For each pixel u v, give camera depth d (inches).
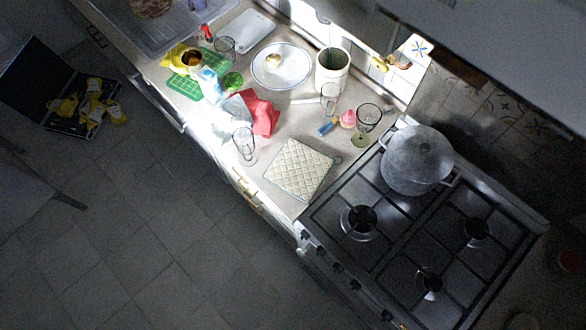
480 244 43.37
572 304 39.91
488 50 15.09
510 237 43.82
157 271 76.58
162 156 88.54
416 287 41.40
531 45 13.59
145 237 79.81
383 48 27.56
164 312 73.03
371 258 43.00
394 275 42.10
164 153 88.89
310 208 45.83
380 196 46.38
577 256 39.82
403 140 41.82
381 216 45.16
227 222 81.01
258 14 59.13
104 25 59.59
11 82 83.09
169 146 89.73
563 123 14.82
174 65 54.41
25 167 69.89
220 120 50.07
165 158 88.29
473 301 40.73
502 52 14.67
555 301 40.08
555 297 40.26
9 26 89.08
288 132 50.11
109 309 73.43
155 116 93.67
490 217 44.94
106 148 89.77
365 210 44.56
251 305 73.35
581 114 13.94
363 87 53.25
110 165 87.69
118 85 96.07
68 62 102.09
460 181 46.66
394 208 45.65
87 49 104.10
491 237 42.25
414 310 40.43
